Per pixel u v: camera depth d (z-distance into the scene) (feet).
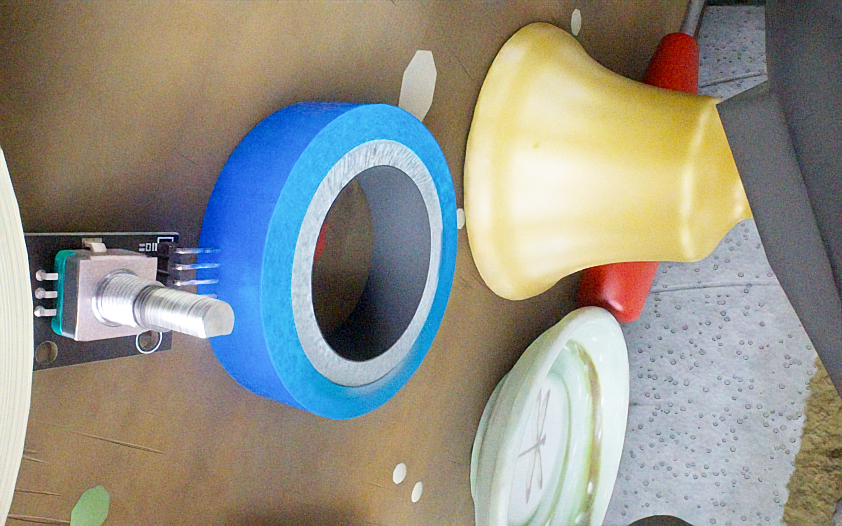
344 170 0.443
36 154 0.343
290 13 0.460
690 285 1.095
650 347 1.092
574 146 0.650
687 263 1.108
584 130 0.650
